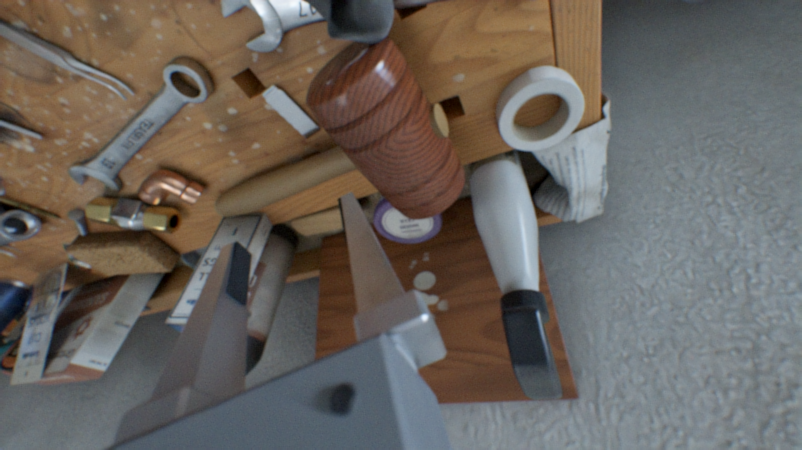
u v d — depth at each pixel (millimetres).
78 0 208
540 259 332
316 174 267
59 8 212
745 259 291
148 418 96
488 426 300
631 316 304
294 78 242
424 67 232
